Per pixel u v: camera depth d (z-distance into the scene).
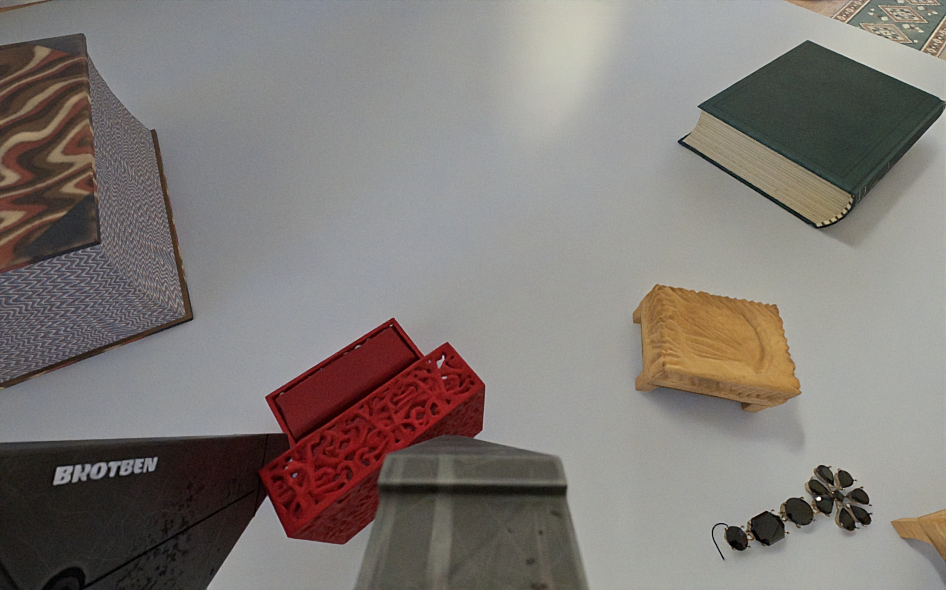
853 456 0.209
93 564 0.070
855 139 0.302
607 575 0.175
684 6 0.499
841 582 0.179
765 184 0.311
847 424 0.218
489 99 0.367
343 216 0.280
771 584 0.177
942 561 0.185
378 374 0.198
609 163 0.327
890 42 0.476
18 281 0.168
